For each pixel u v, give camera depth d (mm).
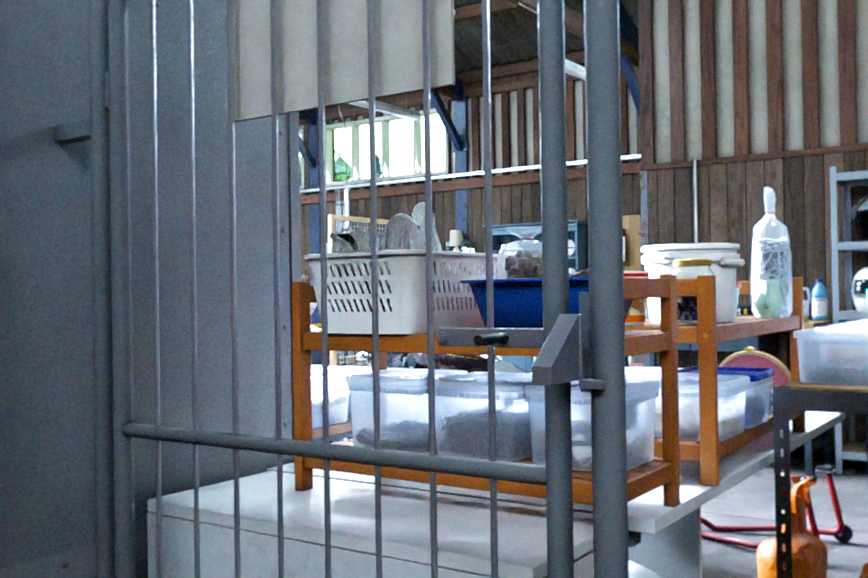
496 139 11902
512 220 11713
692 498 1682
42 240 1624
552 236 1080
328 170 13522
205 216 1933
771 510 4563
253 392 2038
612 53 1042
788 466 2020
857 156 5739
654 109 6526
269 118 2094
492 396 1141
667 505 1614
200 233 1921
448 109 12272
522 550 1354
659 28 6503
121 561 1542
